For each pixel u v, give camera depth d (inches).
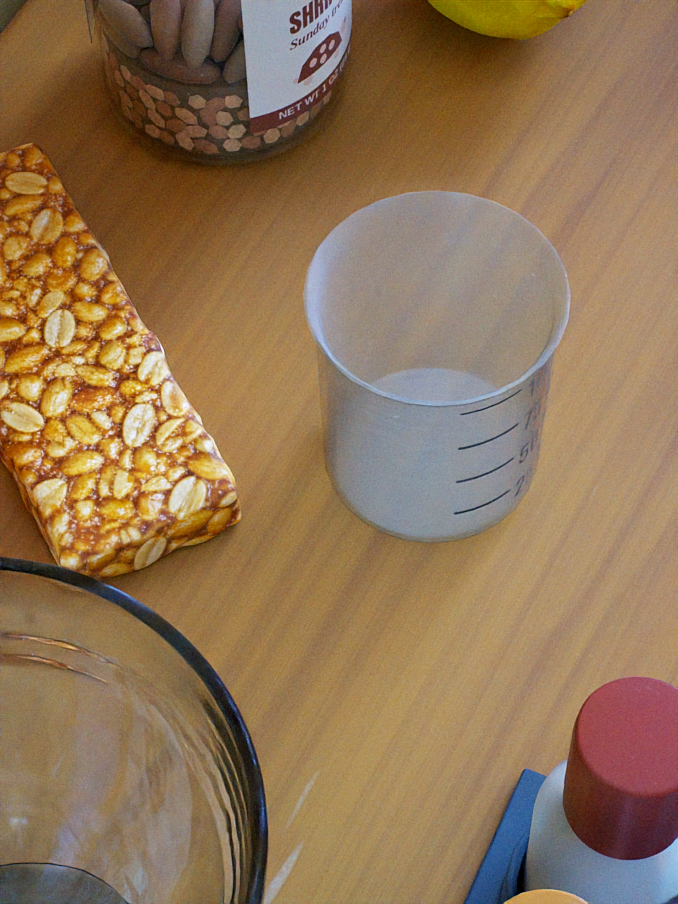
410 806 17.70
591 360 20.09
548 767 17.86
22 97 21.99
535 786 17.60
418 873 17.38
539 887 15.67
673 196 21.14
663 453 19.52
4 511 19.30
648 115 21.71
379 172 21.37
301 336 20.30
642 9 22.50
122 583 18.88
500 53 22.20
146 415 19.13
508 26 21.32
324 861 17.45
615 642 18.48
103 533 18.50
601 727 14.15
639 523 19.12
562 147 21.50
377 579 18.86
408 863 17.43
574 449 19.56
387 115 21.77
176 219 21.09
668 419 19.72
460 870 17.39
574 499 19.27
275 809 17.70
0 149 21.61
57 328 19.69
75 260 20.12
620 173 21.31
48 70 22.18
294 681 18.33
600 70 22.05
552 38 22.30
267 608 18.72
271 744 18.02
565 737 18.01
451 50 22.24
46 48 22.35
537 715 18.12
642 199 21.12
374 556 18.99
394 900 17.26
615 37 22.29
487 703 18.19
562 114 21.74
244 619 18.67
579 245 20.83
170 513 18.62
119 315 19.78
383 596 18.77
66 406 19.21
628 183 21.24
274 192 21.25
